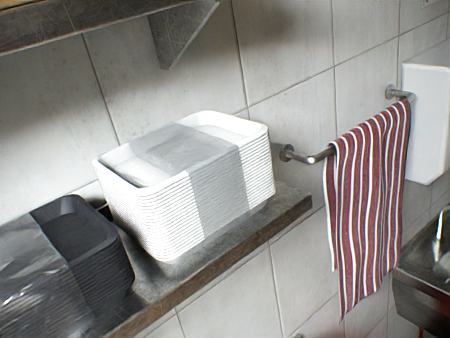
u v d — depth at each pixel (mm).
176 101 630
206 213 489
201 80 648
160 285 473
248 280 880
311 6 755
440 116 986
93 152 568
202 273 487
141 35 562
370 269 1041
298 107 816
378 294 1351
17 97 486
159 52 575
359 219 932
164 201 444
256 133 511
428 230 1425
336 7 800
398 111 905
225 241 522
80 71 524
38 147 519
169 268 496
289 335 1060
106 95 556
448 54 1003
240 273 855
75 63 517
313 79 820
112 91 560
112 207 539
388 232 1062
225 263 508
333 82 864
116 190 485
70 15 309
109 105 563
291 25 737
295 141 842
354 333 1321
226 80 680
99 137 567
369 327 1386
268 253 897
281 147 820
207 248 516
